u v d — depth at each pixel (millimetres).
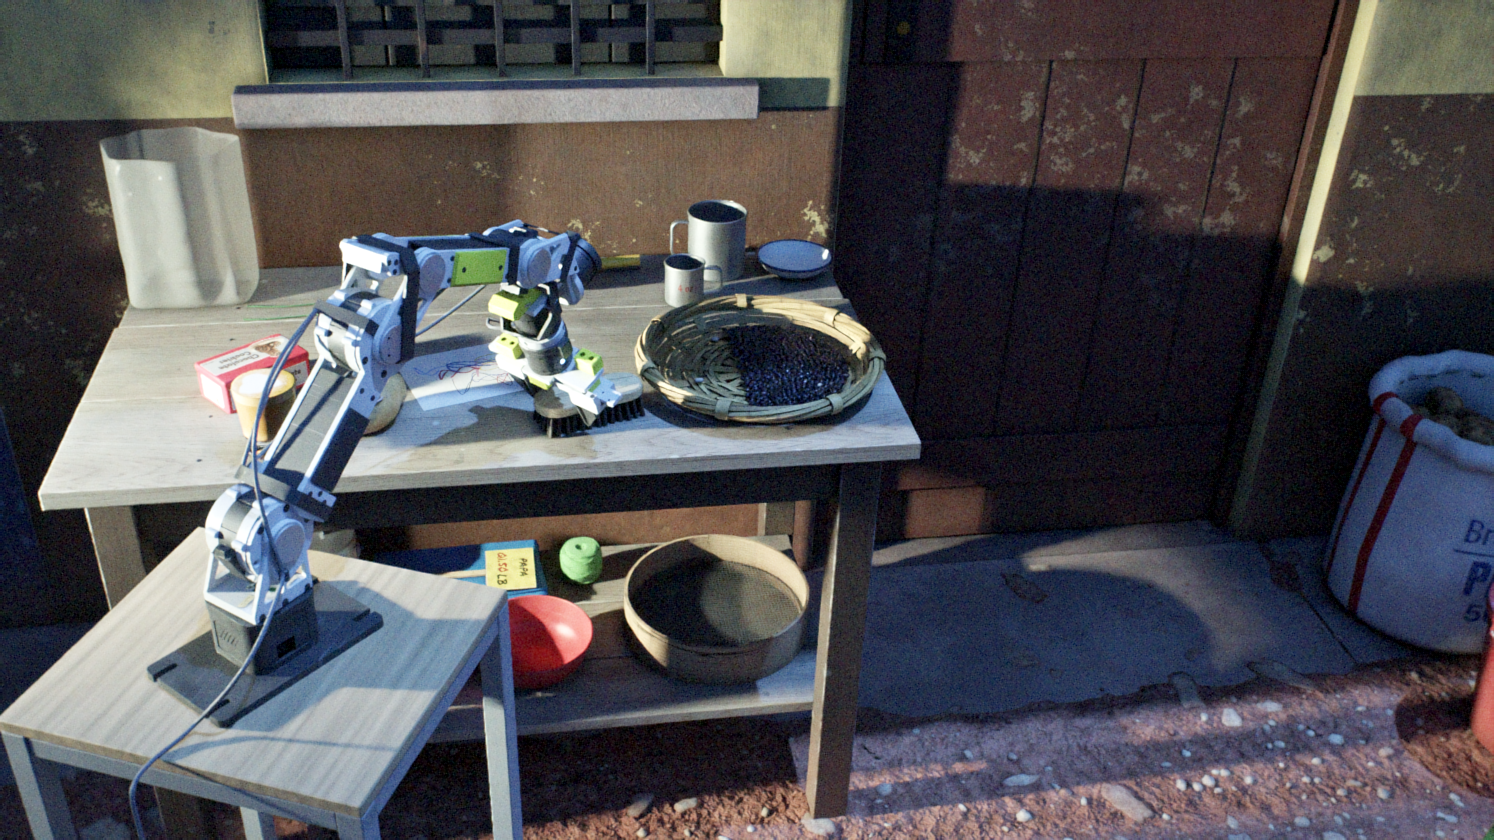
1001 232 2575
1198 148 2551
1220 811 2308
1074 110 2474
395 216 2302
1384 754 2433
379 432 1851
